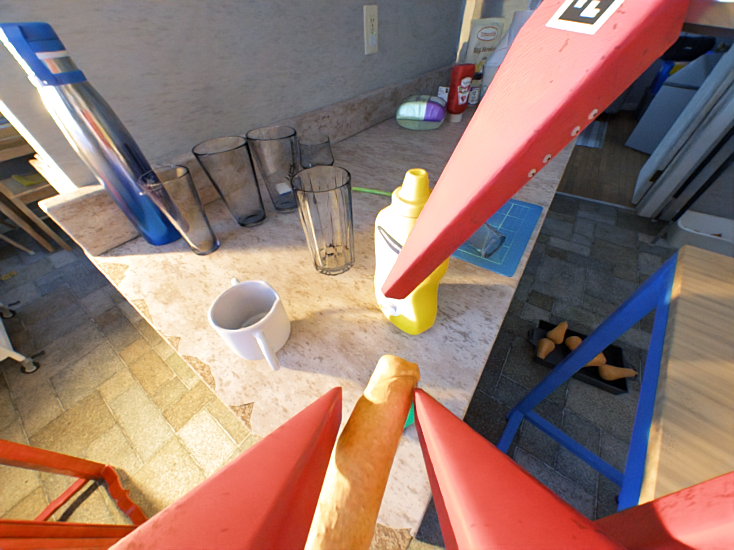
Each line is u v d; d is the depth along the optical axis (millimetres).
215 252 461
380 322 341
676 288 387
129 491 903
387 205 552
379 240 287
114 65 425
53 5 359
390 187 610
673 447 245
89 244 449
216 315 280
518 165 96
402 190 232
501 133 97
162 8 444
